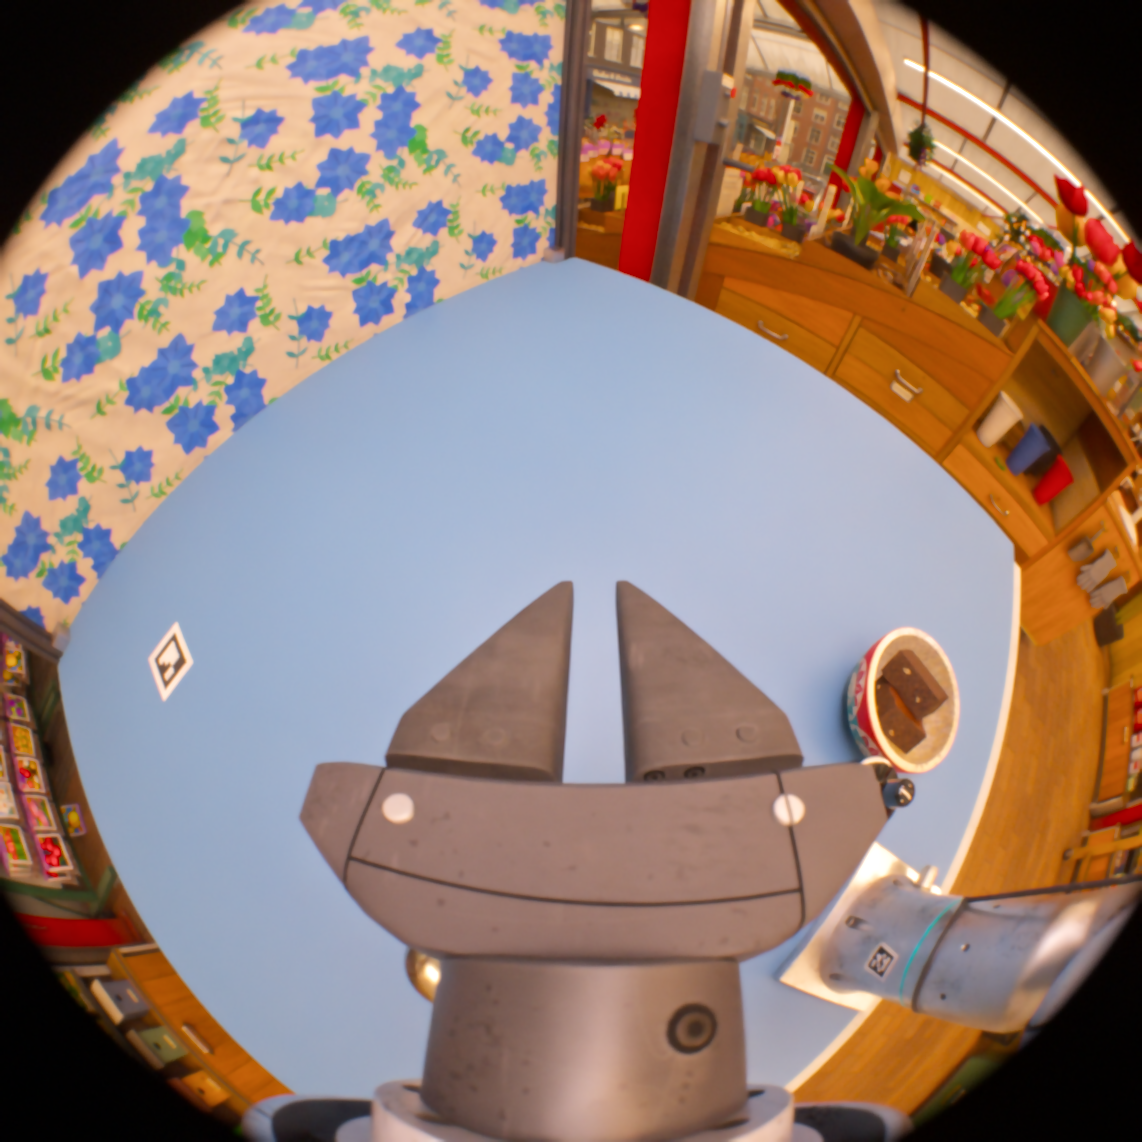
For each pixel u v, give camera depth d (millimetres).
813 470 554
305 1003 196
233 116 141
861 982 181
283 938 237
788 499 522
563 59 367
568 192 689
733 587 456
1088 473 646
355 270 540
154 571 421
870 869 286
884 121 1185
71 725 274
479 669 100
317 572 439
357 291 576
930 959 125
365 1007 212
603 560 464
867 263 891
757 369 668
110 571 412
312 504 484
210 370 441
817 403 638
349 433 545
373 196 447
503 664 102
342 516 477
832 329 1137
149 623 383
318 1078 122
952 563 495
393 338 668
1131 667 806
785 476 542
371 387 596
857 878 283
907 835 312
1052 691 1081
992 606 462
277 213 346
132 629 375
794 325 1230
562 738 91
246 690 365
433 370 616
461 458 525
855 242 888
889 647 382
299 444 535
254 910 246
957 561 498
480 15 192
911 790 206
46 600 283
